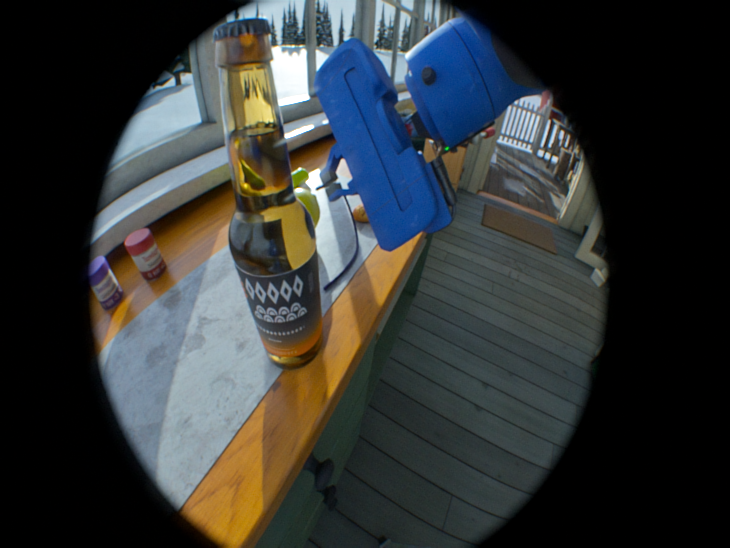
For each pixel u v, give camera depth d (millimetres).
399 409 969
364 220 387
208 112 473
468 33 141
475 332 1240
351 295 282
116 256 321
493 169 3050
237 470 160
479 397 1001
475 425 921
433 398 1001
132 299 264
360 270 313
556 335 1226
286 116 647
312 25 615
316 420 188
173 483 145
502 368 1097
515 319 1306
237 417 185
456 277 1531
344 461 662
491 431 901
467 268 1597
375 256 334
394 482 789
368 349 389
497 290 1461
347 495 760
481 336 1223
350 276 303
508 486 755
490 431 901
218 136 492
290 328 176
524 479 762
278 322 169
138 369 204
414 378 1063
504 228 1972
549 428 886
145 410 179
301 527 414
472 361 1123
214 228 372
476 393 1014
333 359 226
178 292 275
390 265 322
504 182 2751
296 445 175
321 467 257
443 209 225
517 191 2597
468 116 175
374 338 407
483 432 900
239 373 211
